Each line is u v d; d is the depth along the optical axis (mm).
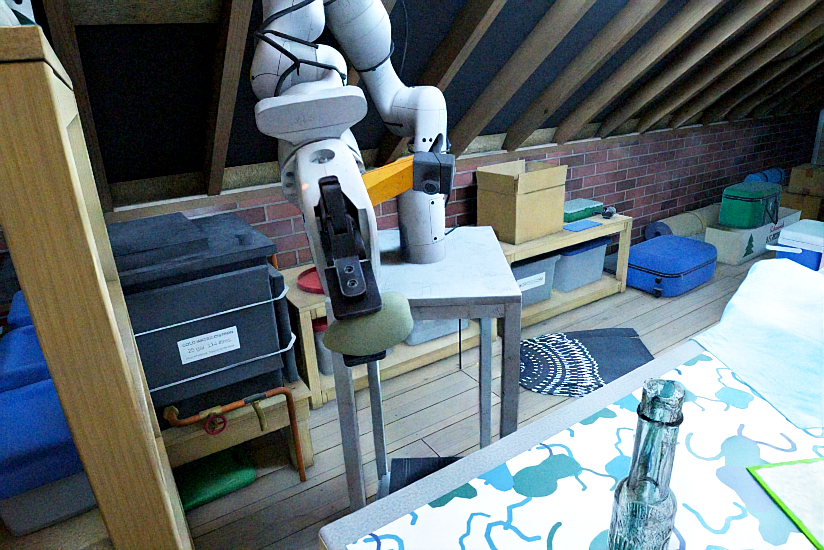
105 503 353
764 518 390
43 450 399
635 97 2948
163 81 1491
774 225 3466
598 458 468
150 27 1291
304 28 571
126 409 344
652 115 3305
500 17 1816
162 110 1608
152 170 1892
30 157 278
